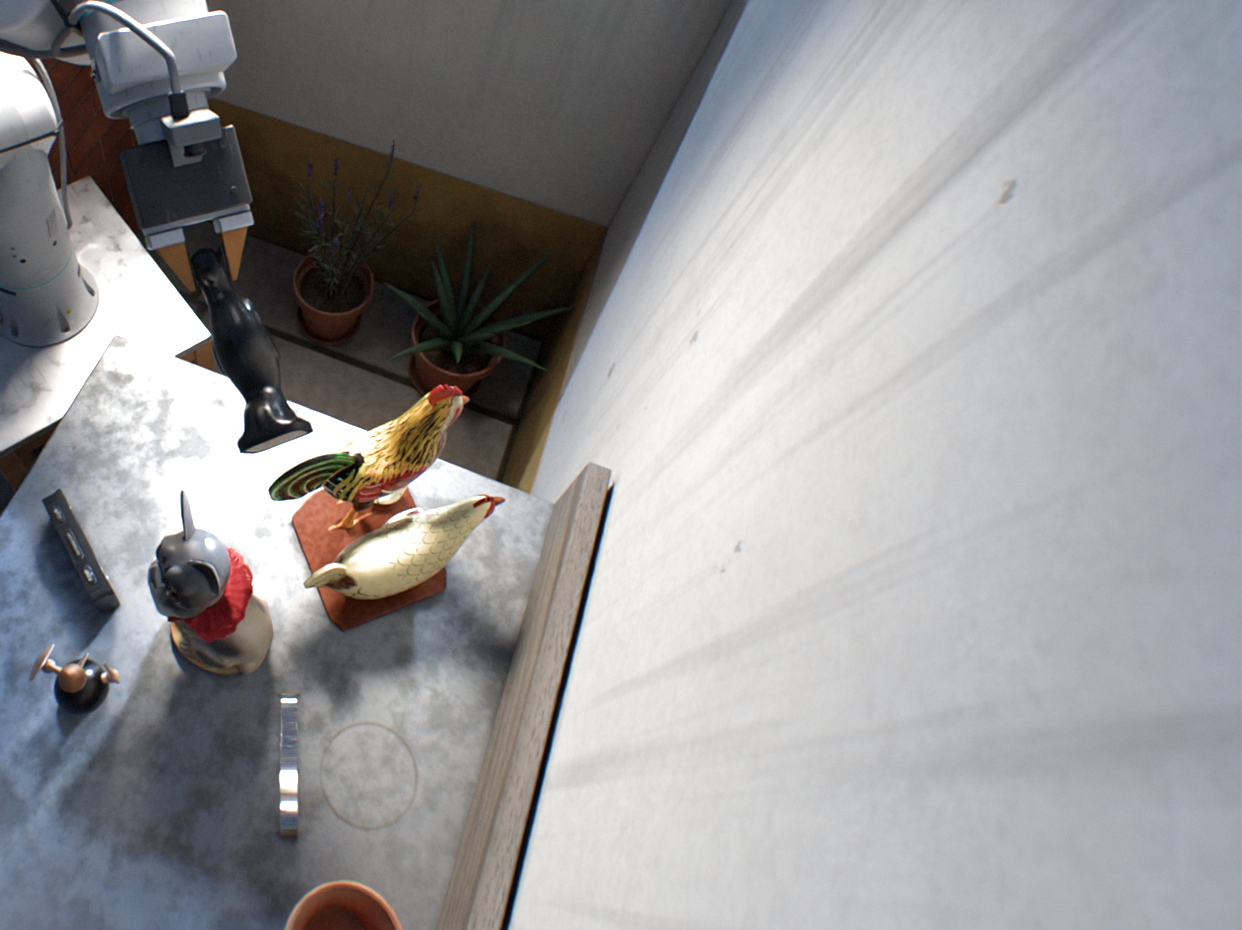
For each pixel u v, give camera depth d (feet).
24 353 3.999
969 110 1.435
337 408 6.323
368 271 6.320
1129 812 0.734
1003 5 1.462
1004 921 0.810
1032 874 0.798
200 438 3.294
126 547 3.059
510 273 6.258
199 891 2.518
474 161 5.541
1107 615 0.819
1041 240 1.121
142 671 2.839
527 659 2.650
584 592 2.722
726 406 2.063
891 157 1.664
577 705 2.340
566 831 2.046
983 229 1.260
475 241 6.133
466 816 2.644
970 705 0.940
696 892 1.355
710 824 1.390
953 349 1.219
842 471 1.397
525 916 2.107
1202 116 0.945
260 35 5.404
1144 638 0.776
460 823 2.633
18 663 2.838
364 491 2.757
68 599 2.955
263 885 2.531
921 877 0.921
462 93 5.144
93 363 3.983
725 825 1.344
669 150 4.275
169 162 2.156
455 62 4.985
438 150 5.589
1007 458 1.027
